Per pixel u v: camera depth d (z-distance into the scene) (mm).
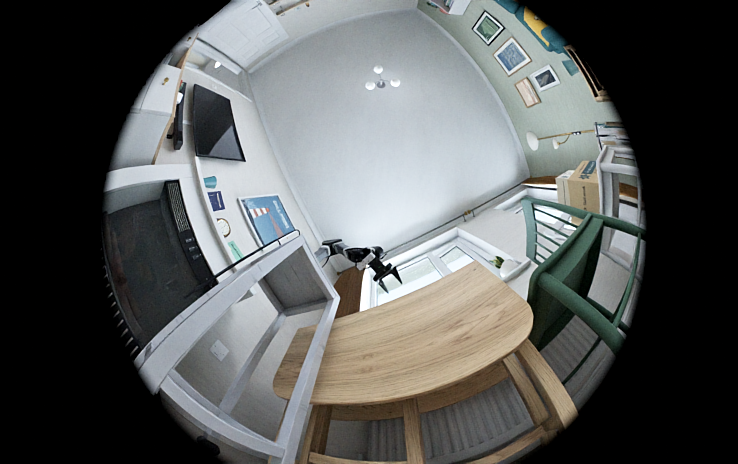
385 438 261
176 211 325
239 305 671
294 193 1945
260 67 1330
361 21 1094
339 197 2004
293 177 1932
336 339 466
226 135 838
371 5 755
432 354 283
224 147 812
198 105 460
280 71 1420
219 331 462
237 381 225
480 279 411
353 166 1898
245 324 643
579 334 162
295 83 1524
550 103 654
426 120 1707
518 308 248
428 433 236
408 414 220
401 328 406
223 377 318
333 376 319
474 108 1594
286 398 257
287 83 1512
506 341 205
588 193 235
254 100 1477
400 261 2038
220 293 173
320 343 361
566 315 254
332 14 831
